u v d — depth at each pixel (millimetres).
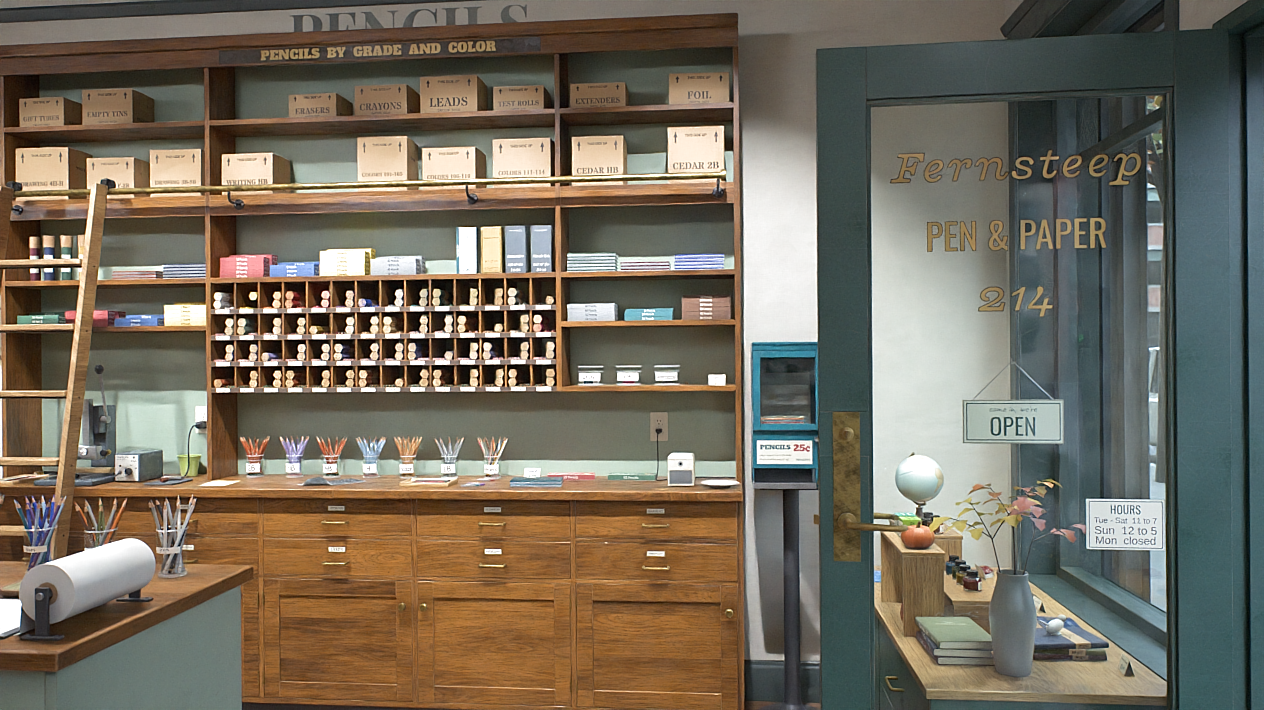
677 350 3750
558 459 3799
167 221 3967
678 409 3750
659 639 3367
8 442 3834
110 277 3993
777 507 3742
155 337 3973
